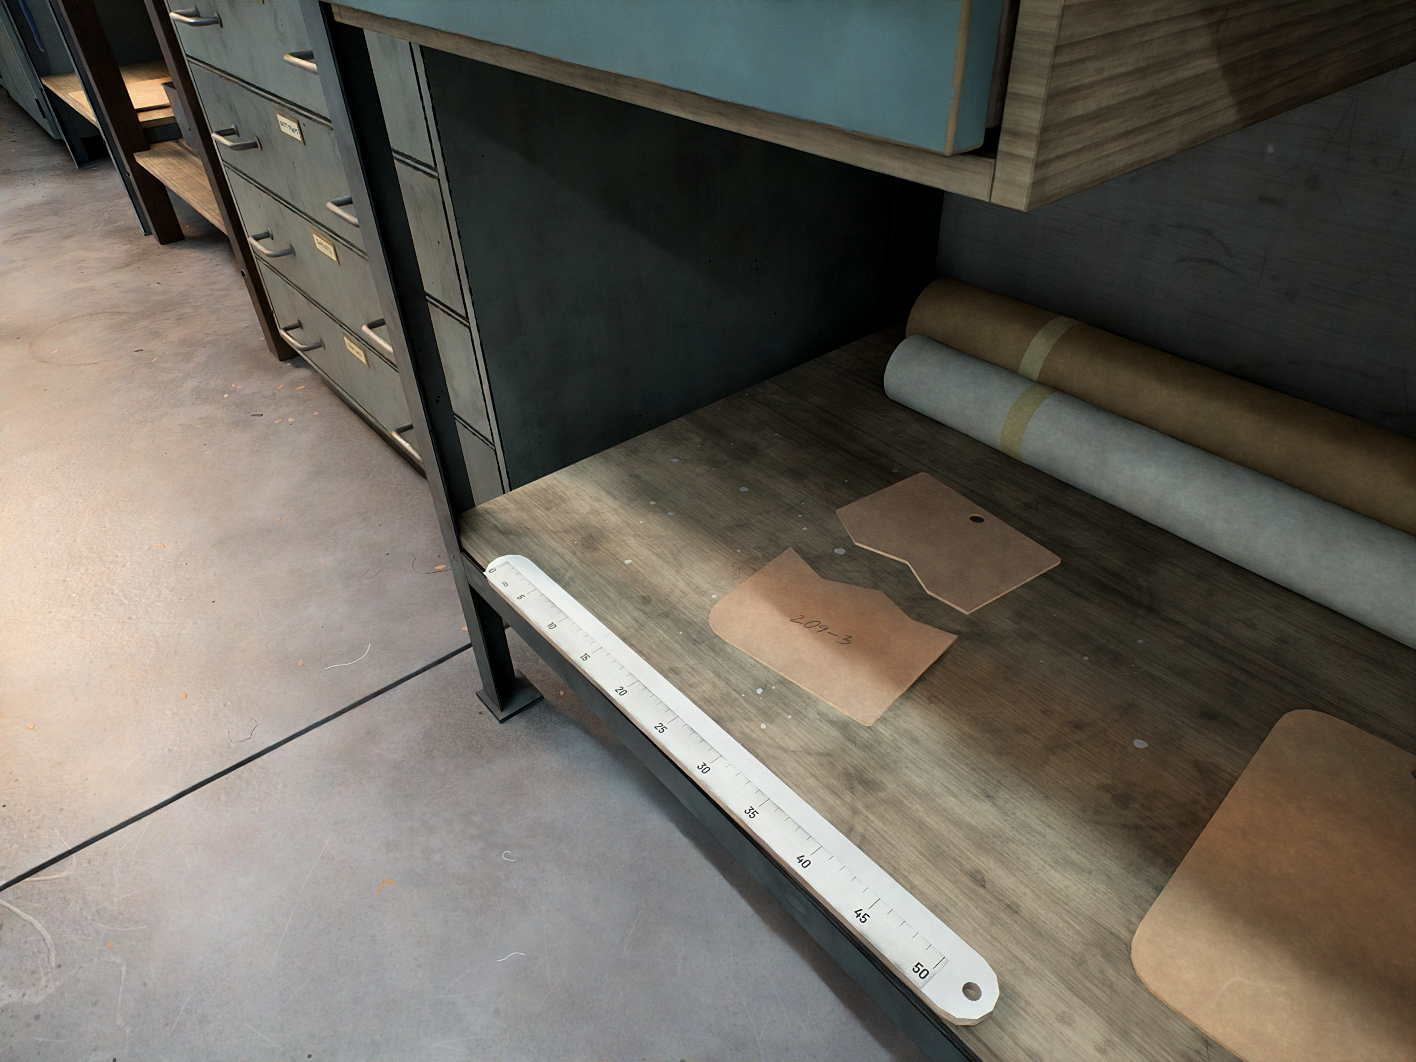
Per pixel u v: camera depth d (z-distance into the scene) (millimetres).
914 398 1012
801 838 605
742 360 1185
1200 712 690
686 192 1006
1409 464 769
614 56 372
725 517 903
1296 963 535
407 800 959
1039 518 886
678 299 1069
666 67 350
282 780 985
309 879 890
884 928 554
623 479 961
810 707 705
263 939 842
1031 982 534
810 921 610
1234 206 924
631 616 793
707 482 952
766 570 832
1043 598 796
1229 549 795
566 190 911
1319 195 862
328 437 1550
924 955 540
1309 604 780
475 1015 782
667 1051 755
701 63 334
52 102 2820
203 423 1601
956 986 525
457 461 894
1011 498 914
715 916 847
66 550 1321
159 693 1092
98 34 2059
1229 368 995
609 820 933
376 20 569
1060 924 561
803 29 292
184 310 1995
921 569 827
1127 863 592
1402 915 556
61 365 1798
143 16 2900
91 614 1208
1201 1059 498
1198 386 883
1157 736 673
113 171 2877
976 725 686
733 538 876
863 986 588
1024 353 994
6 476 1483
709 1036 763
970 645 753
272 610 1204
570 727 1031
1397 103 789
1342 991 522
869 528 877
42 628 1189
